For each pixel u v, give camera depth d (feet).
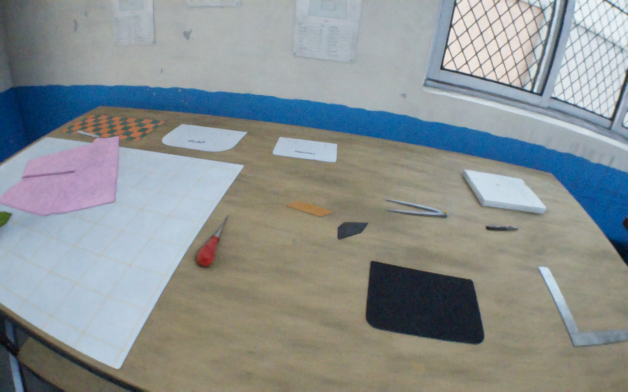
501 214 2.244
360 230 1.945
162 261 1.571
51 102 3.986
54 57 3.533
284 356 1.199
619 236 3.490
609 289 1.518
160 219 1.863
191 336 1.226
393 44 2.899
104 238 1.653
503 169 2.999
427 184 2.544
